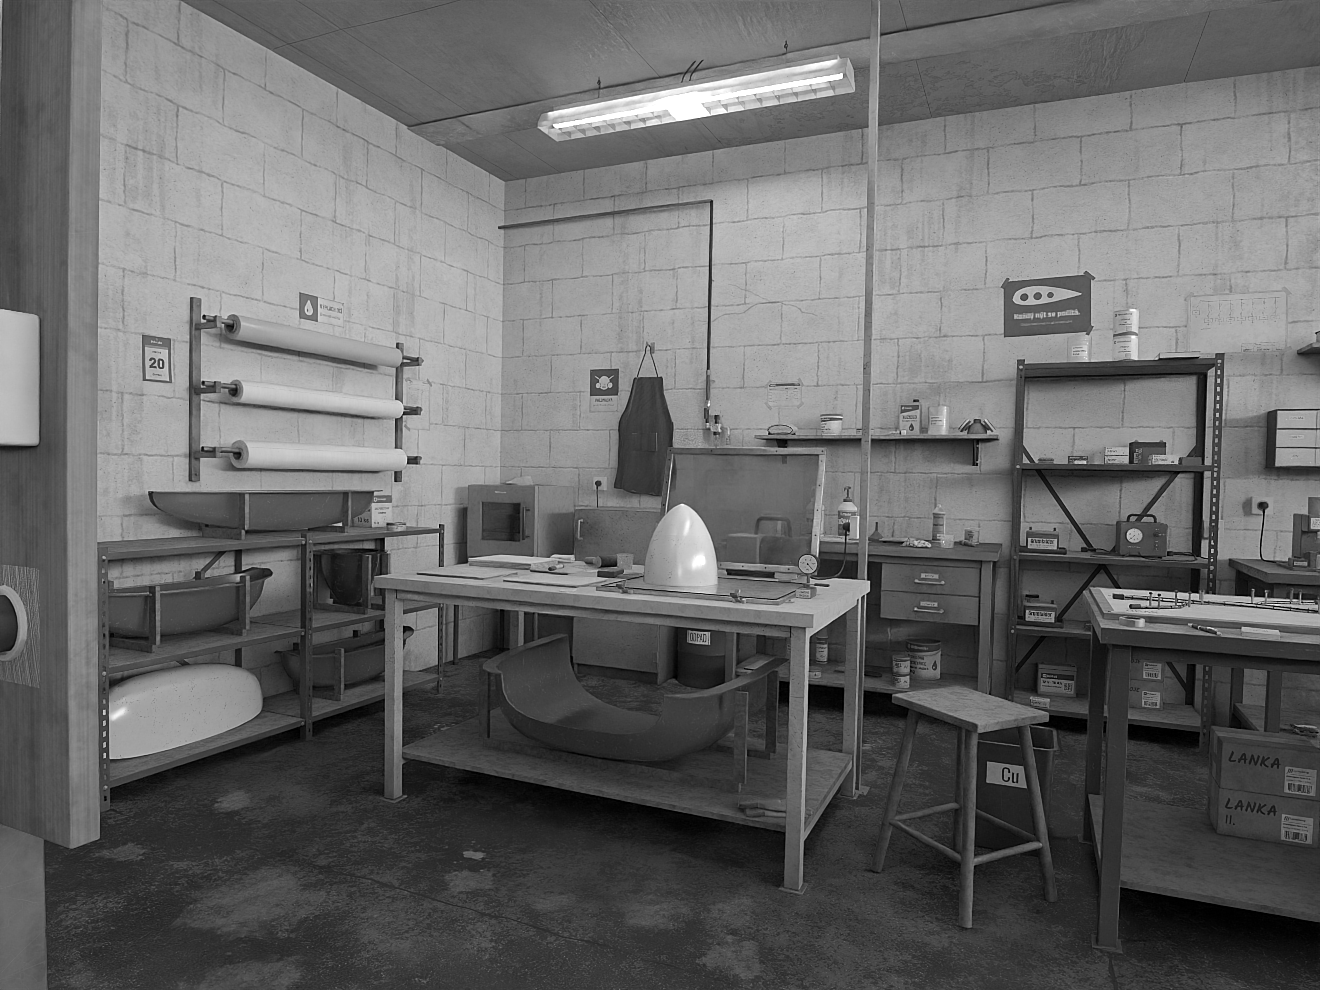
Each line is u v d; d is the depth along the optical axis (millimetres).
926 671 4343
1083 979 2000
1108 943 2131
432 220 5044
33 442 526
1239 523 4017
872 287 3160
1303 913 1995
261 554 3990
